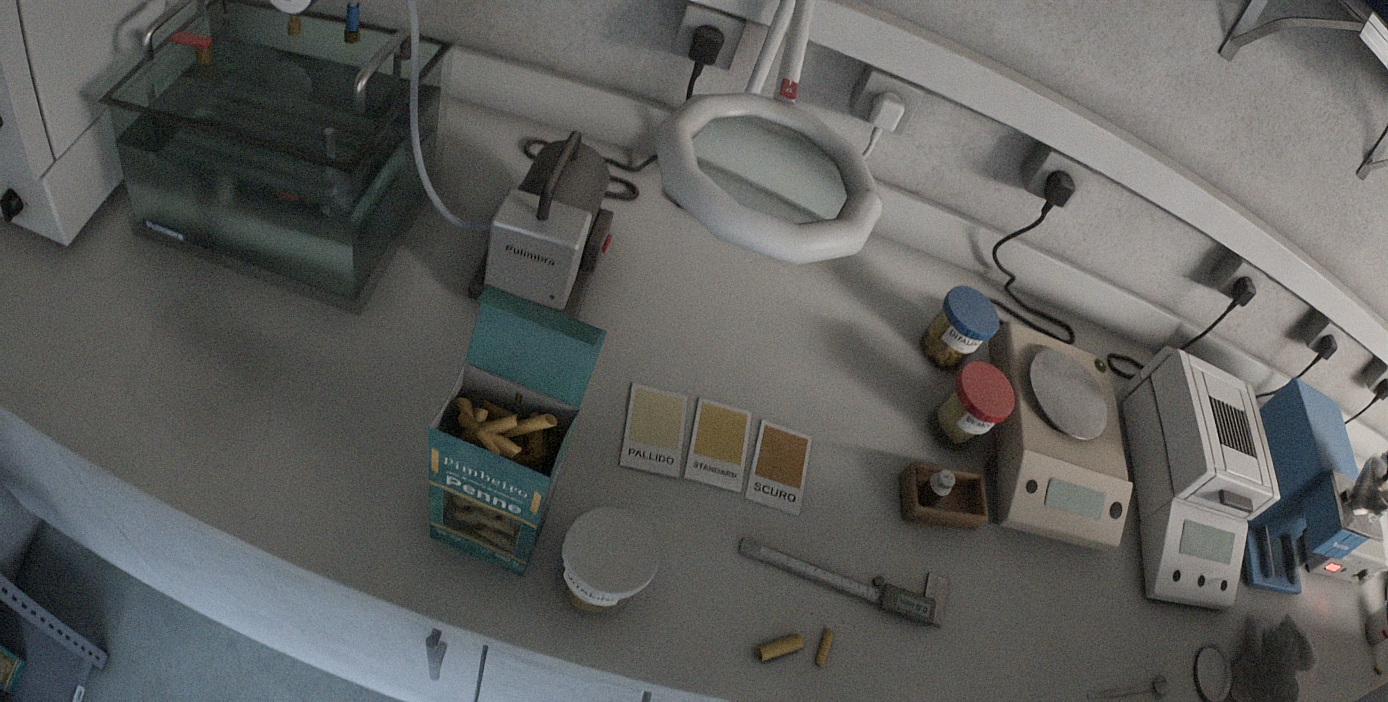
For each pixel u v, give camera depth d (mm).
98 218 765
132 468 608
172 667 1205
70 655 1049
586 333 509
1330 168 768
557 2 922
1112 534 793
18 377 612
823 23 832
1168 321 1058
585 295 879
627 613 664
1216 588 785
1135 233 977
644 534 623
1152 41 756
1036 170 905
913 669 685
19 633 1021
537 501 541
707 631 670
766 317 926
